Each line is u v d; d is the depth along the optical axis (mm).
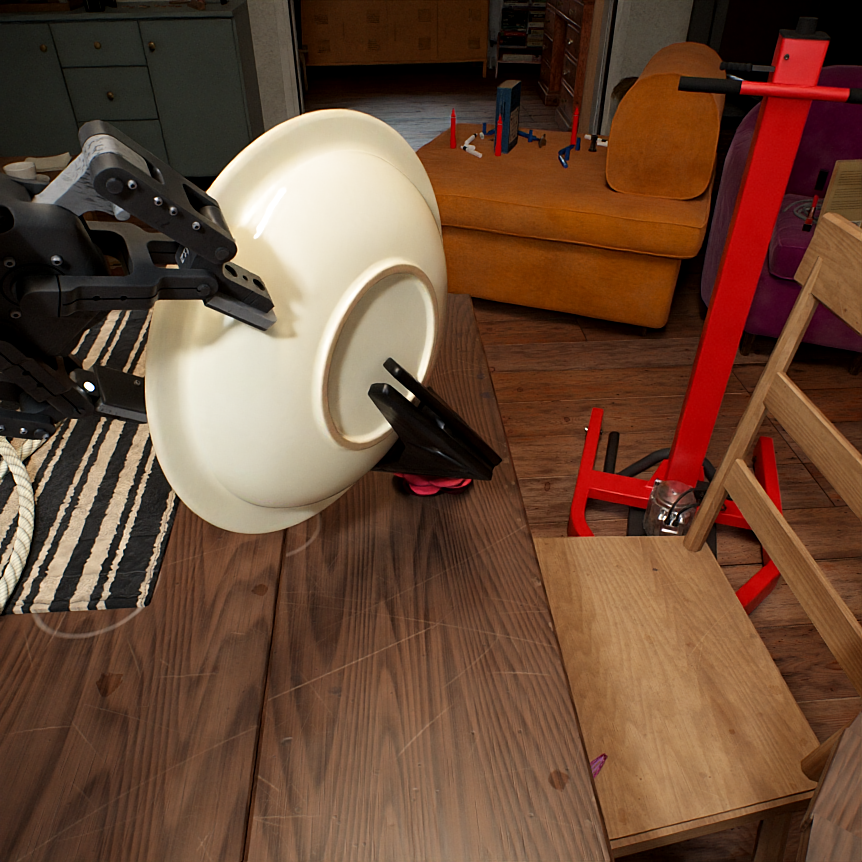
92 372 302
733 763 697
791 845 1046
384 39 5416
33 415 286
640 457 1789
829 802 325
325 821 381
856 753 344
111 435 652
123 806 387
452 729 424
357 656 466
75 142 3150
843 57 2917
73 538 546
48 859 364
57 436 650
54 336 253
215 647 471
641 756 704
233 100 3097
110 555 532
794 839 1052
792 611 1398
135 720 428
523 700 440
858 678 639
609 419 1920
